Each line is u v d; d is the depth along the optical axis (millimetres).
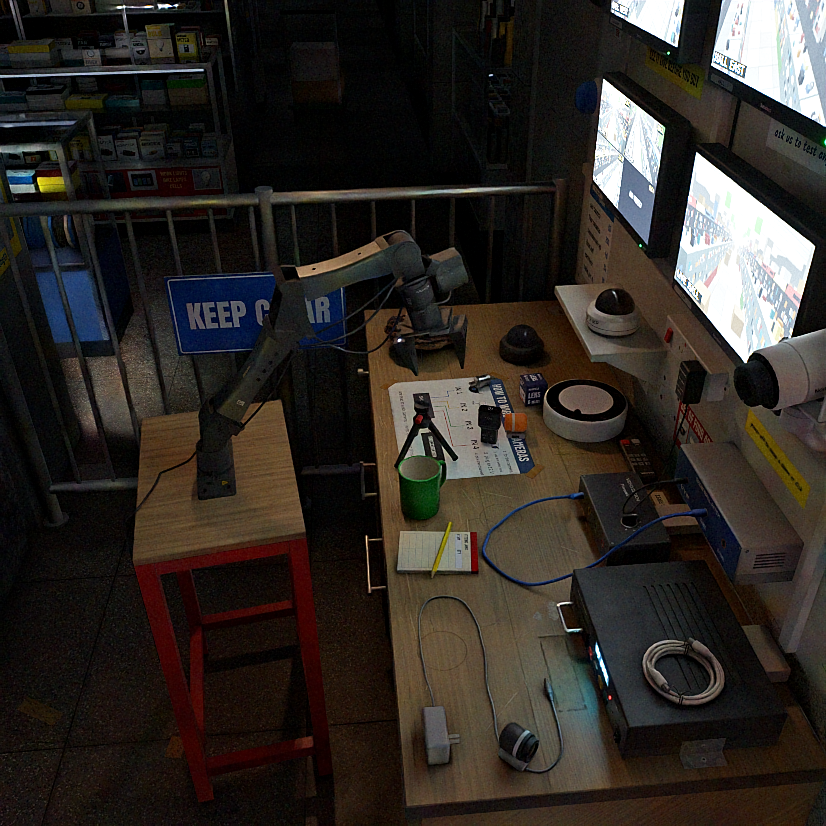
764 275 1096
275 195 2234
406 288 1603
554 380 1970
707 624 1249
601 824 1153
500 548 1494
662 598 1294
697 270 1307
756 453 1297
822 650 1140
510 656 1292
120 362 2475
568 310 1793
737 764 1134
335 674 2252
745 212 1138
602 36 1928
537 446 1751
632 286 1825
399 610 1374
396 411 1867
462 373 2002
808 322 1015
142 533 1564
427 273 1587
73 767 2030
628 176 1599
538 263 2806
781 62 1022
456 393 1926
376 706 2165
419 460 1574
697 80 1429
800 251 1005
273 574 2570
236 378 1632
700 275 1297
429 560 1459
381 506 1595
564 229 2361
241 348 2463
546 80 2548
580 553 1480
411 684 1250
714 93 1368
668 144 1408
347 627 2389
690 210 1320
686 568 1348
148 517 1602
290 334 1567
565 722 1192
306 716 2142
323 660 2291
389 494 1625
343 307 2419
